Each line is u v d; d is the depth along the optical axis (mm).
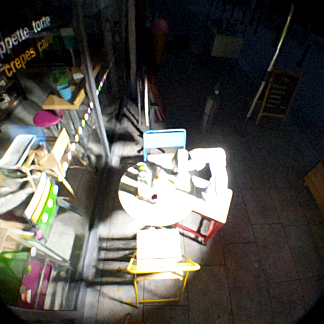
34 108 3250
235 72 4816
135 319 1413
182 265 1078
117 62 4282
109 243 1822
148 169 1529
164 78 4253
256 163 2655
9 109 2997
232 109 3564
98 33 5069
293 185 2428
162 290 1577
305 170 2626
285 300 1518
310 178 2261
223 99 3789
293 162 2720
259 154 2782
